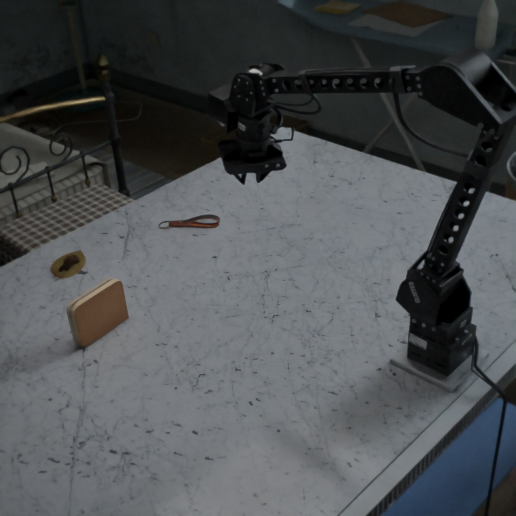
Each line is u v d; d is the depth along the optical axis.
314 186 2.041
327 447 1.307
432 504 1.967
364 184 2.038
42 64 4.824
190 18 4.303
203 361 1.498
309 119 4.089
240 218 1.925
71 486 1.263
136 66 4.791
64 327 1.602
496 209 1.907
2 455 1.324
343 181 2.056
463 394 1.399
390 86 1.238
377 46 3.612
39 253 1.835
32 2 4.628
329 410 1.377
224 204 1.985
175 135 4.356
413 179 2.048
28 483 1.272
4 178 2.765
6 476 1.286
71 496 1.247
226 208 1.968
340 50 3.756
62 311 1.647
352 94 3.833
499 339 1.513
